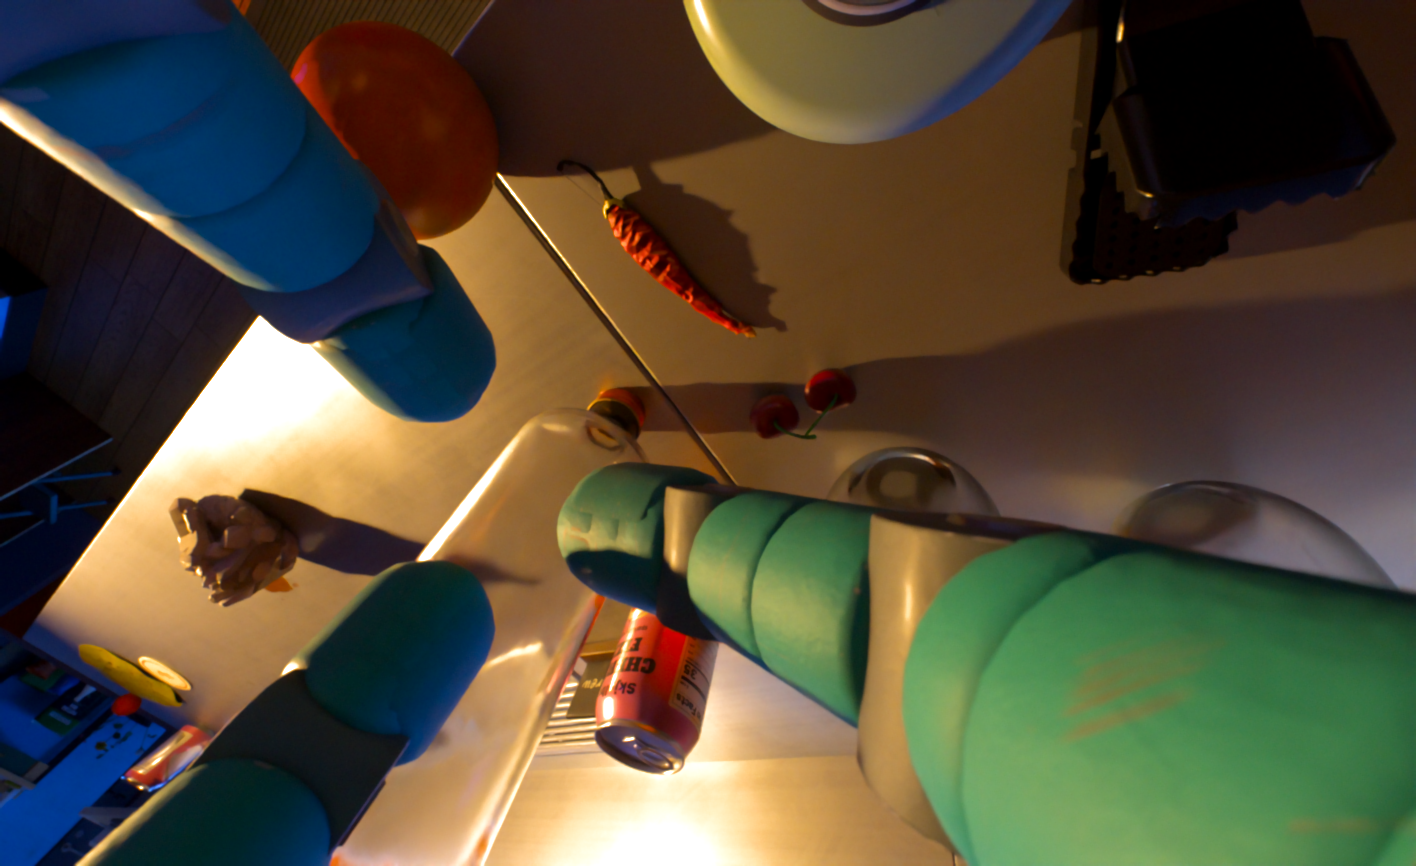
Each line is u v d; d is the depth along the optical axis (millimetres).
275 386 386
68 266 1719
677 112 217
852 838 431
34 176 1531
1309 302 200
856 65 95
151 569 655
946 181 207
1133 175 147
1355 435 223
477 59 225
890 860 405
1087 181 183
